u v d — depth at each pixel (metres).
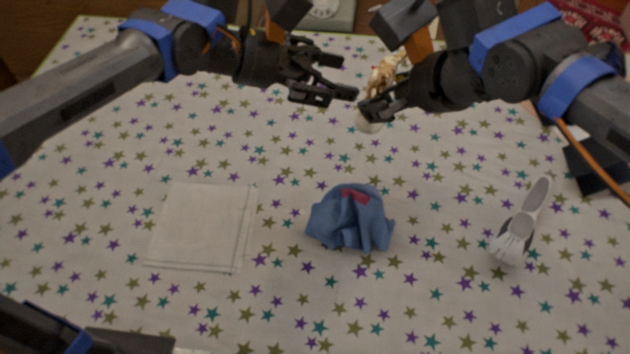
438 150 0.926
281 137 0.952
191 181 0.887
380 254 0.789
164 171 0.902
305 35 1.154
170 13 0.520
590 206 0.842
